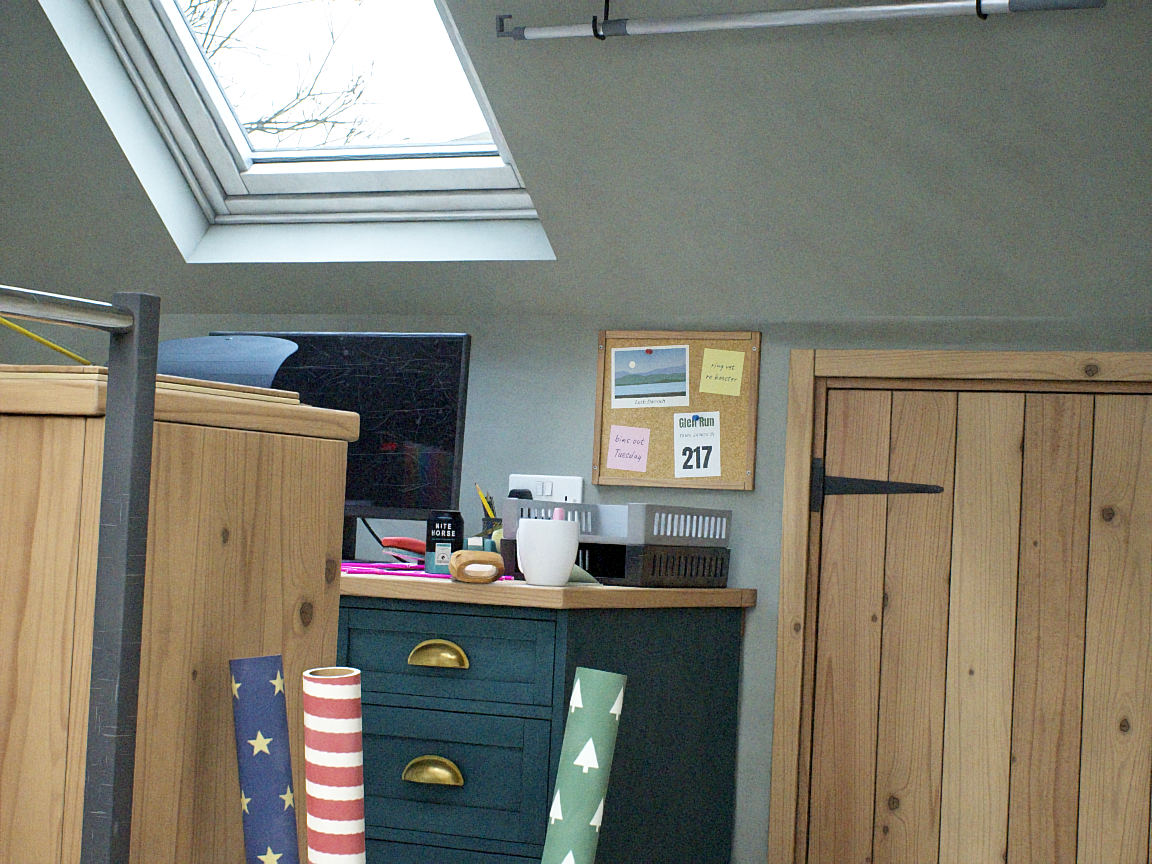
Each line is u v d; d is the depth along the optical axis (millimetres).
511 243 4320
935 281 3978
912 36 3623
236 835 2014
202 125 4499
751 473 4152
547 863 1961
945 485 4008
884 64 3680
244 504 2013
